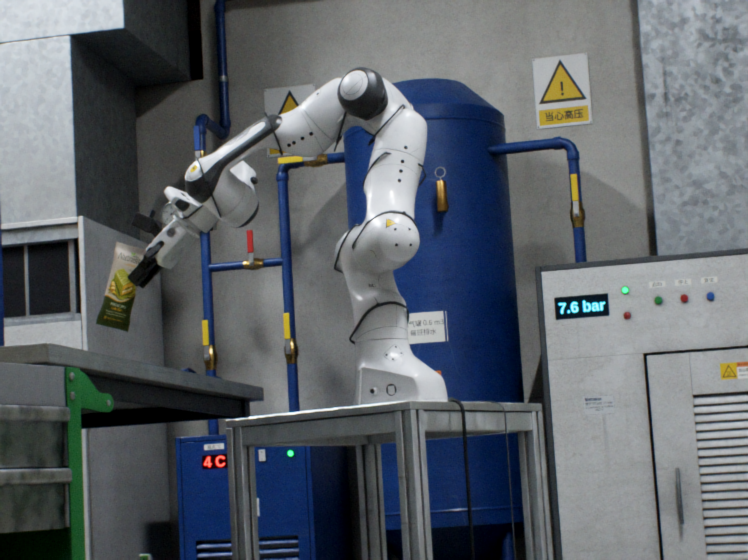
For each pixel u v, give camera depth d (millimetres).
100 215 5760
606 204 5915
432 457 5286
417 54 6131
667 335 5026
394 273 5399
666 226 5622
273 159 6201
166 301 6224
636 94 5940
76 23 5619
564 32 6023
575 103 5979
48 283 5488
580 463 5036
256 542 3183
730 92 5631
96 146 5779
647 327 5042
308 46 6225
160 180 6287
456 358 5328
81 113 5660
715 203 5597
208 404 3785
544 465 3281
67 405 2482
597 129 5954
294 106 6205
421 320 5346
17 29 5663
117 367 3100
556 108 5992
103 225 5641
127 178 6075
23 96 5629
